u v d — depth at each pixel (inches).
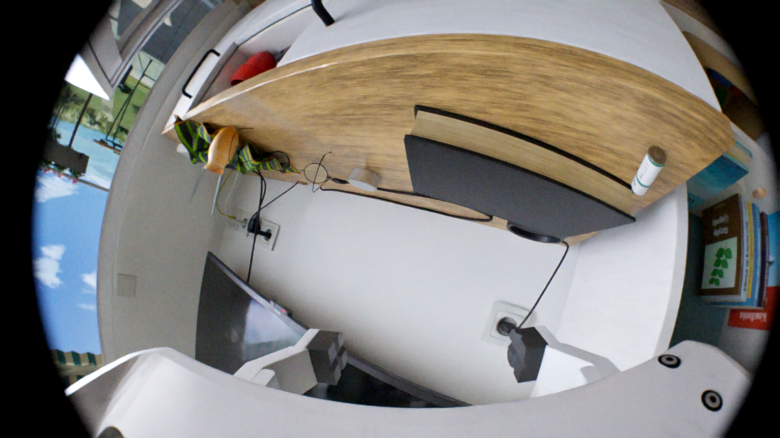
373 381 14.30
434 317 18.38
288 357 2.75
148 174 17.69
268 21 11.00
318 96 6.92
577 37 3.06
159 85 15.40
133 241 17.13
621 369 5.56
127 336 15.58
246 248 28.14
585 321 10.58
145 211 18.37
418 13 4.66
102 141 22.74
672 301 4.24
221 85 13.96
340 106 7.34
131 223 16.56
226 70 13.69
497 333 16.18
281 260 25.17
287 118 9.14
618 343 6.52
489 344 16.50
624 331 6.42
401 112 6.86
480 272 17.89
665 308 4.35
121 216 15.75
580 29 3.06
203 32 17.07
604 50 2.81
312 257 23.60
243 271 27.59
